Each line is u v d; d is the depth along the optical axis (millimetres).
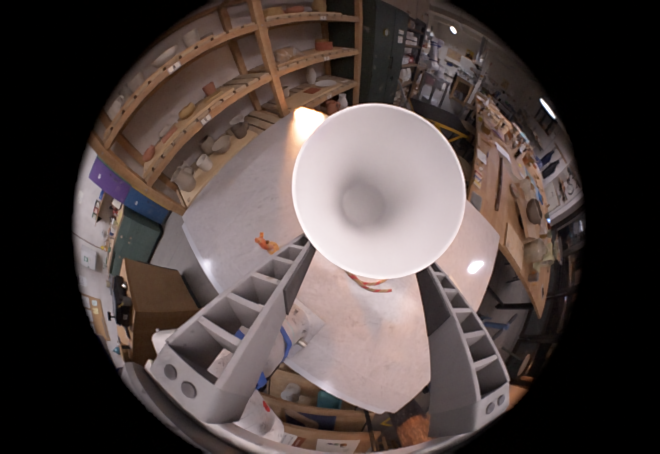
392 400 323
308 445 222
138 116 221
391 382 359
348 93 1289
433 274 65
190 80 376
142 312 474
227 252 546
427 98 1946
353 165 142
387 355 402
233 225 581
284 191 614
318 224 93
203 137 765
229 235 568
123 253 863
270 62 467
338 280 499
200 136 739
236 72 582
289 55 521
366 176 180
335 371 394
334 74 1137
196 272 1407
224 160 743
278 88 643
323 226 100
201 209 621
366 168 155
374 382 367
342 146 100
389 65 962
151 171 361
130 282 503
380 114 70
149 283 747
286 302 52
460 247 501
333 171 125
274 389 773
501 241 569
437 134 61
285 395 661
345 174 154
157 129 413
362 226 211
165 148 381
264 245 460
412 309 449
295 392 689
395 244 109
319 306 475
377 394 344
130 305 394
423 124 62
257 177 648
